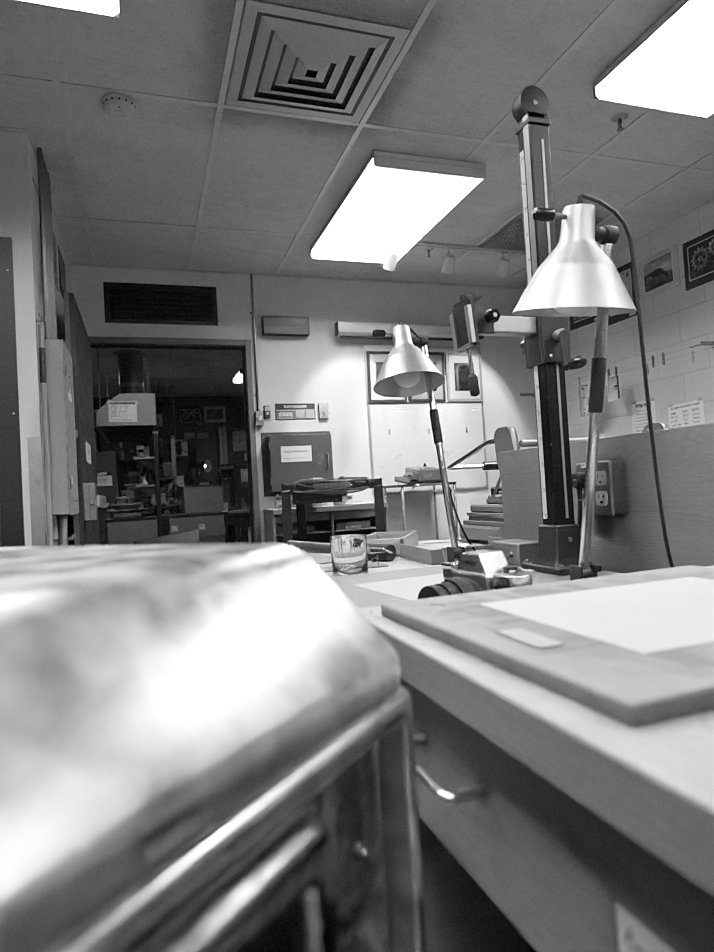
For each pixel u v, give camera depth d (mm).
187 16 2109
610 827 319
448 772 495
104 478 9033
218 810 235
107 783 206
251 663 296
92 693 229
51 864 177
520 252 4407
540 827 378
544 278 861
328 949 309
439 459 1431
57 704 217
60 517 2886
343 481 3521
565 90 2630
